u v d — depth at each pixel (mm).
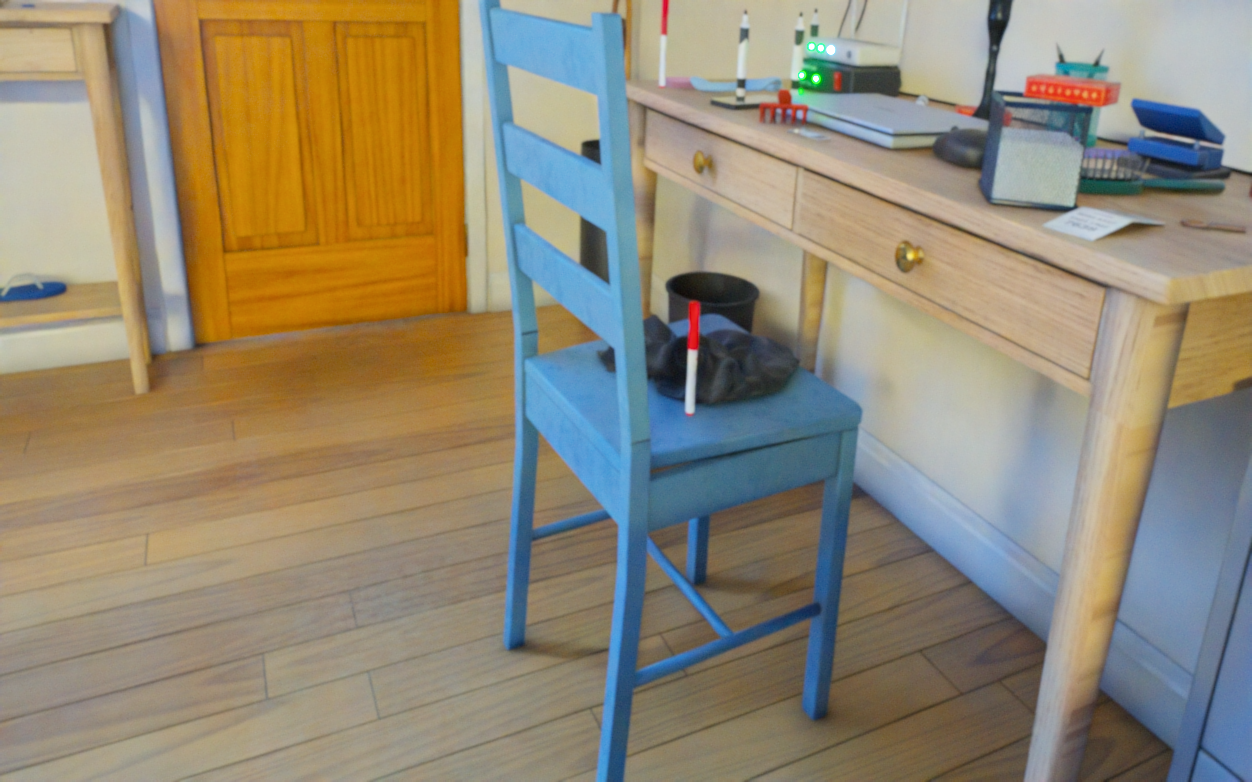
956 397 1898
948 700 1578
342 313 2934
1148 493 1511
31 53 2160
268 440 2277
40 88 2412
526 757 1422
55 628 1635
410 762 1403
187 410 2400
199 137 2610
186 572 1794
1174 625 1491
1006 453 1787
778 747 1463
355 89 2764
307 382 2583
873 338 2128
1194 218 1029
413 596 1760
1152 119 1249
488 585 1800
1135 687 1553
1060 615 1001
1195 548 1445
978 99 1764
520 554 1588
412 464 2204
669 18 2905
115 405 2407
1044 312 993
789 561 1918
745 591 1820
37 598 1706
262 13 2592
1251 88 1298
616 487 1229
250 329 2822
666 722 1500
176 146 2591
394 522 1980
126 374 2577
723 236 2725
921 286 1167
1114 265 868
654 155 1846
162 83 2533
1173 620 1492
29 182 2460
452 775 1385
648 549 1585
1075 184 1015
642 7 3076
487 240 3080
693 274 2527
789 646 1680
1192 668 1470
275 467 2163
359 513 2005
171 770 1370
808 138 1368
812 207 1367
